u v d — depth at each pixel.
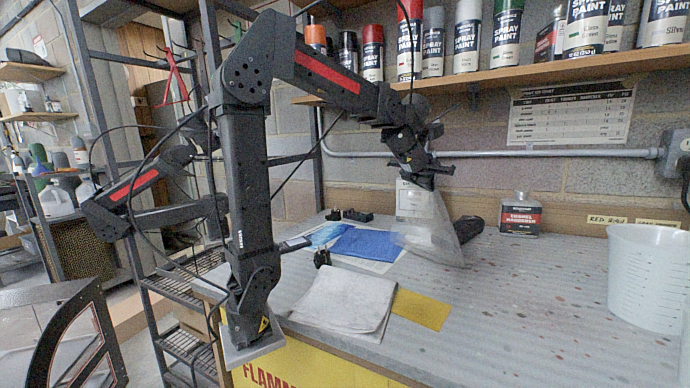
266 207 0.363
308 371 0.514
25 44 2.295
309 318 0.442
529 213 0.693
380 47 0.810
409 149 0.522
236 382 0.663
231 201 0.360
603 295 0.468
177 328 1.316
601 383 0.313
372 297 0.479
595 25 0.495
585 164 0.687
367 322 0.418
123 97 1.994
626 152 0.624
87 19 1.767
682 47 0.443
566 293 0.479
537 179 0.744
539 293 0.483
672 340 0.367
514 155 0.744
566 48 0.533
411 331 0.409
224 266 0.647
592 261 0.581
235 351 0.372
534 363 0.344
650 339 0.371
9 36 2.433
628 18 0.595
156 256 2.274
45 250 1.905
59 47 1.993
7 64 1.773
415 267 0.595
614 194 0.673
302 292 0.524
